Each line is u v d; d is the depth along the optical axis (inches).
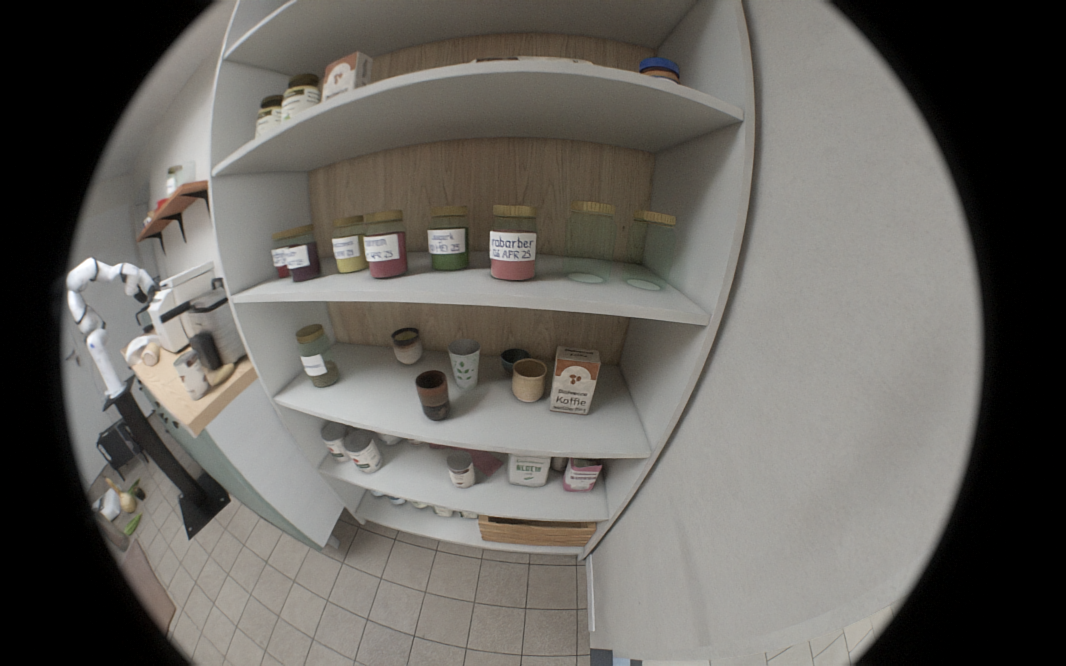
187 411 11.48
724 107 7.32
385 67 15.31
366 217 14.30
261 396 20.38
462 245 17.11
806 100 3.84
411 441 33.41
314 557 27.55
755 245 10.42
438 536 33.44
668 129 12.32
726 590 7.63
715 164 10.91
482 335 30.09
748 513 8.73
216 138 7.89
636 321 25.73
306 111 8.33
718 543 10.04
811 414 6.54
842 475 4.20
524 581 31.17
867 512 2.49
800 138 5.29
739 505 9.59
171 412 10.84
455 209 15.80
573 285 15.75
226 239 13.08
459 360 23.41
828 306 5.98
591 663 18.41
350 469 28.44
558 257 23.97
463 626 23.72
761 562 6.46
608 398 25.11
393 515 35.35
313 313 27.29
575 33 13.14
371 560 30.57
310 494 26.41
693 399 16.65
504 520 35.28
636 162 19.72
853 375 4.64
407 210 23.58
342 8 5.86
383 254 15.20
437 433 20.32
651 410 20.34
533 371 25.78
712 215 12.23
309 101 10.46
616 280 17.72
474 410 23.05
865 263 3.88
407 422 21.04
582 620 24.95
